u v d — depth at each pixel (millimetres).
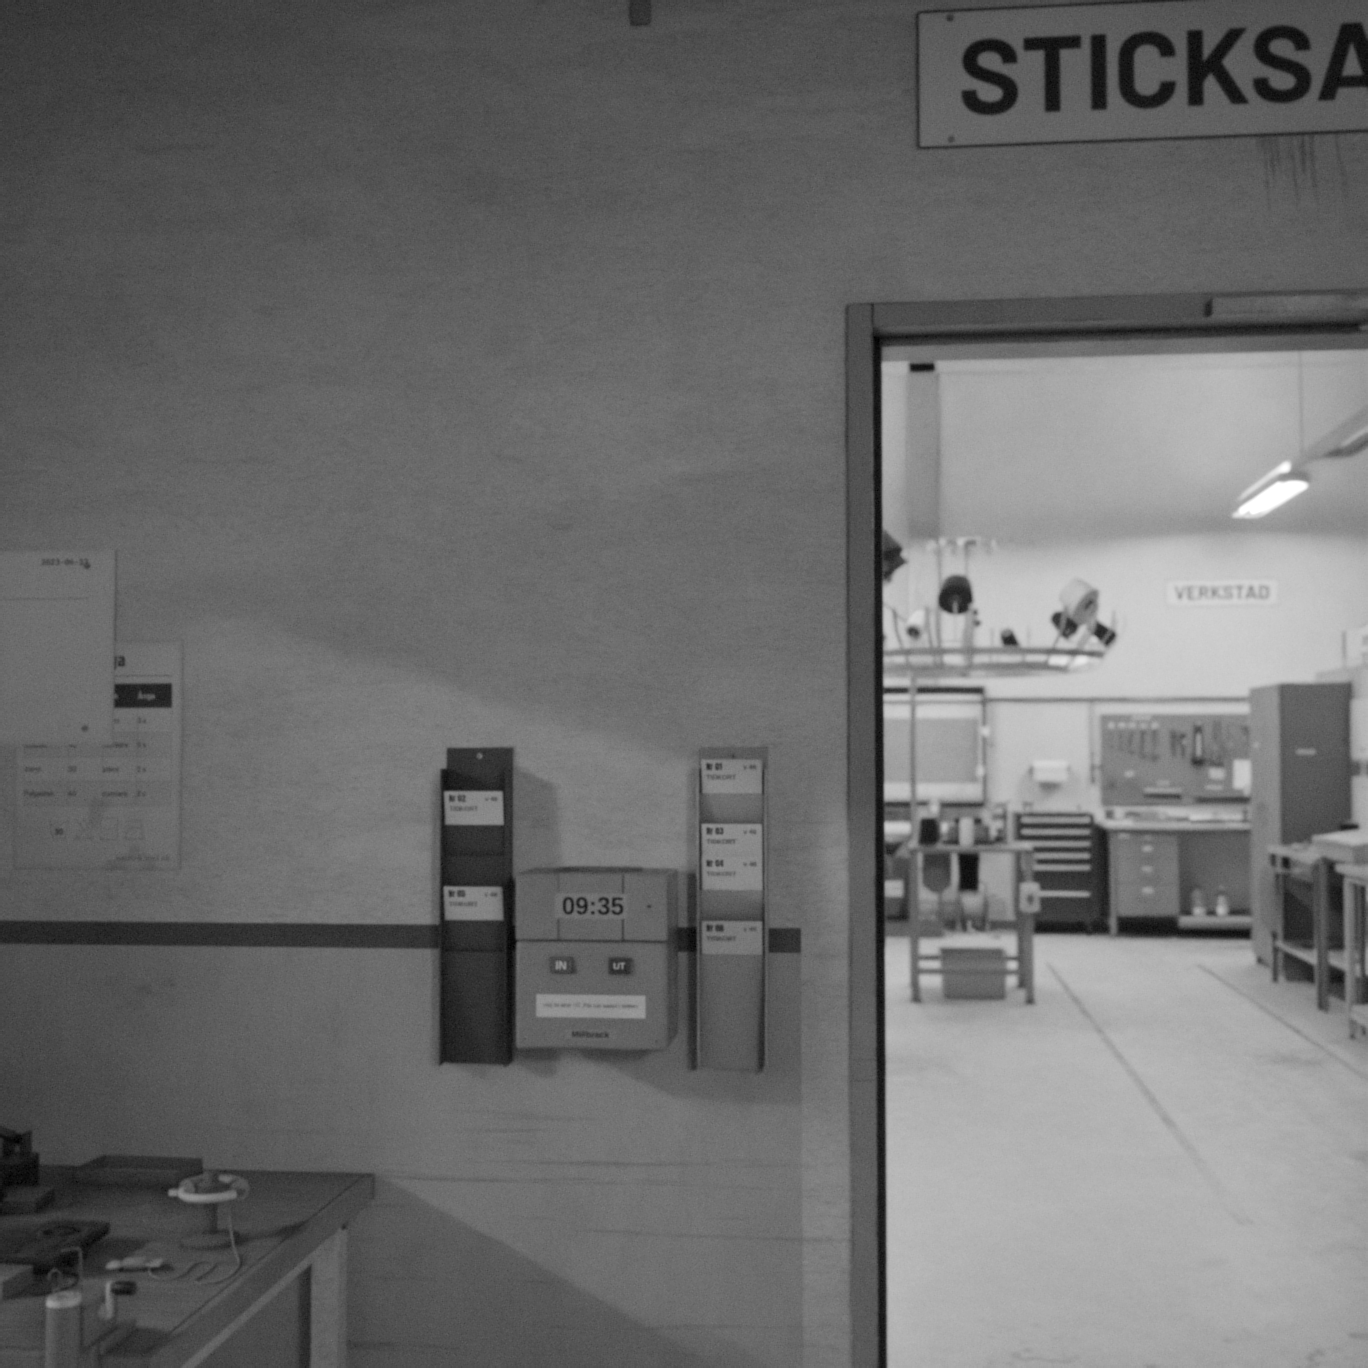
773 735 2417
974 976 10028
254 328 2524
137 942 2505
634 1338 2403
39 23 2580
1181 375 13984
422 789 2468
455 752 2461
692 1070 2409
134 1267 1981
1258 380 13916
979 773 13801
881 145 2434
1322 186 2365
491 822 2422
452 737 2467
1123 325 2407
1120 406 14028
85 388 2548
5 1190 2272
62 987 2514
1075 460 14049
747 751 2416
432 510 2483
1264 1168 5971
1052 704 13990
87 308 2553
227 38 2547
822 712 2411
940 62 2424
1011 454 14108
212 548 2517
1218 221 2379
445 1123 2444
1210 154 2384
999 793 14007
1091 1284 4676
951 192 2421
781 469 2431
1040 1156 6151
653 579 2444
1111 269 2392
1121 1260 4895
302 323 2516
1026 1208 5453
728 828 2378
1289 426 13875
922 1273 4776
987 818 14009
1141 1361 4086
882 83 2437
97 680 2522
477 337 2487
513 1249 2427
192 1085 2487
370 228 2511
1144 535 13965
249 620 2507
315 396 2509
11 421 2559
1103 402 14044
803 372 2433
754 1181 2394
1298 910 10811
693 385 2449
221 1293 1903
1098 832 13909
